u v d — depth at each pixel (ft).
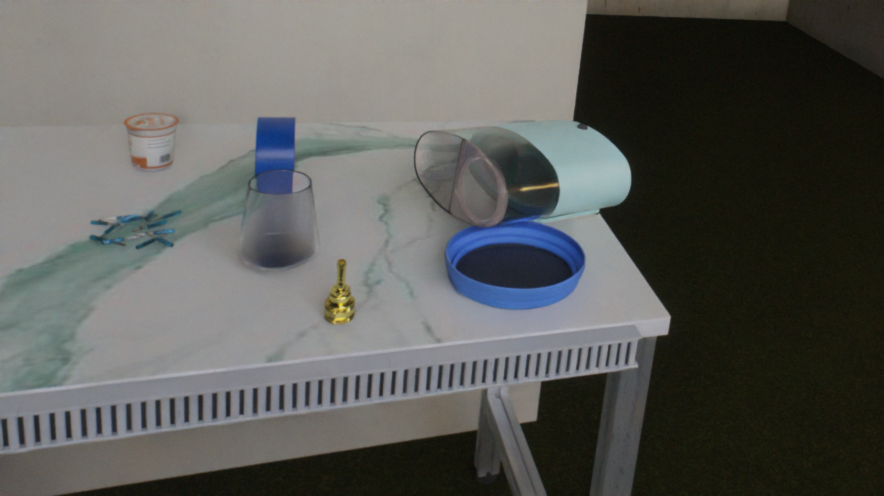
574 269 4.073
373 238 4.139
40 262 3.601
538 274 4.030
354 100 5.626
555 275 4.052
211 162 4.586
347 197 4.458
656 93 14.494
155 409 3.051
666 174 11.650
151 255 3.757
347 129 5.197
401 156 4.973
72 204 4.030
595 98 13.867
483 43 5.830
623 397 3.990
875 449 7.292
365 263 3.938
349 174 4.686
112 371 3.092
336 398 3.292
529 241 4.256
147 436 5.825
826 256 10.221
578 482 6.487
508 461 5.592
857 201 11.748
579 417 7.126
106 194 4.151
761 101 14.893
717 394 7.646
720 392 7.676
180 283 3.609
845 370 8.238
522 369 3.569
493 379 3.543
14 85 4.879
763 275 9.616
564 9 5.970
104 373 3.077
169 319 3.392
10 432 2.880
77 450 5.677
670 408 7.388
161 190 4.257
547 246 4.238
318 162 4.760
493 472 6.336
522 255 4.166
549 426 6.981
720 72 16.032
